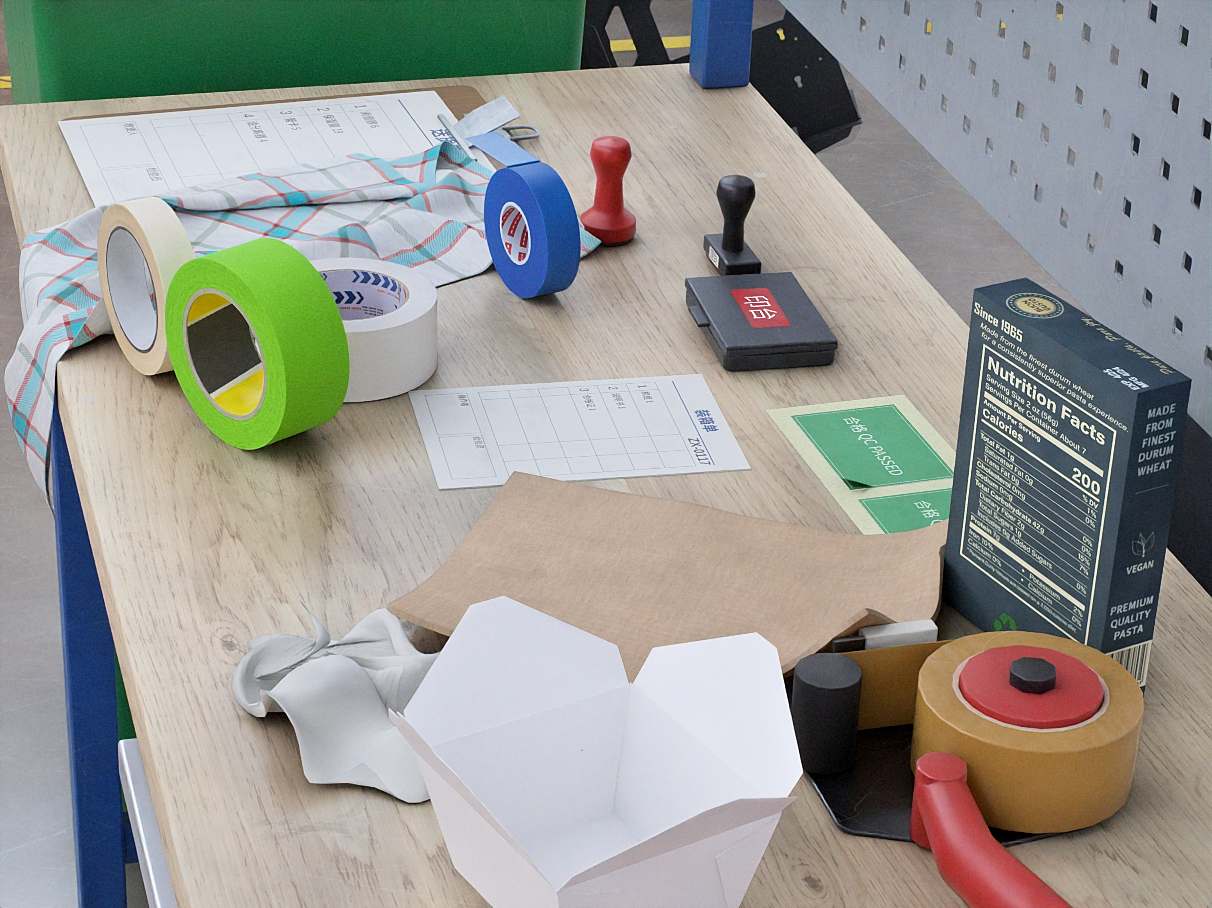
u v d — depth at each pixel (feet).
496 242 6.356
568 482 5.535
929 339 6.206
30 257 6.400
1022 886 4.197
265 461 5.595
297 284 5.484
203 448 5.633
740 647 4.393
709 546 5.333
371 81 7.719
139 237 5.746
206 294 5.591
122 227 5.817
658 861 4.133
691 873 4.198
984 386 4.958
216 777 4.628
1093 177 5.335
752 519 5.433
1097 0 5.246
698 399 5.899
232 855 4.442
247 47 7.574
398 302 6.006
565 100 7.413
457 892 4.379
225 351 5.716
